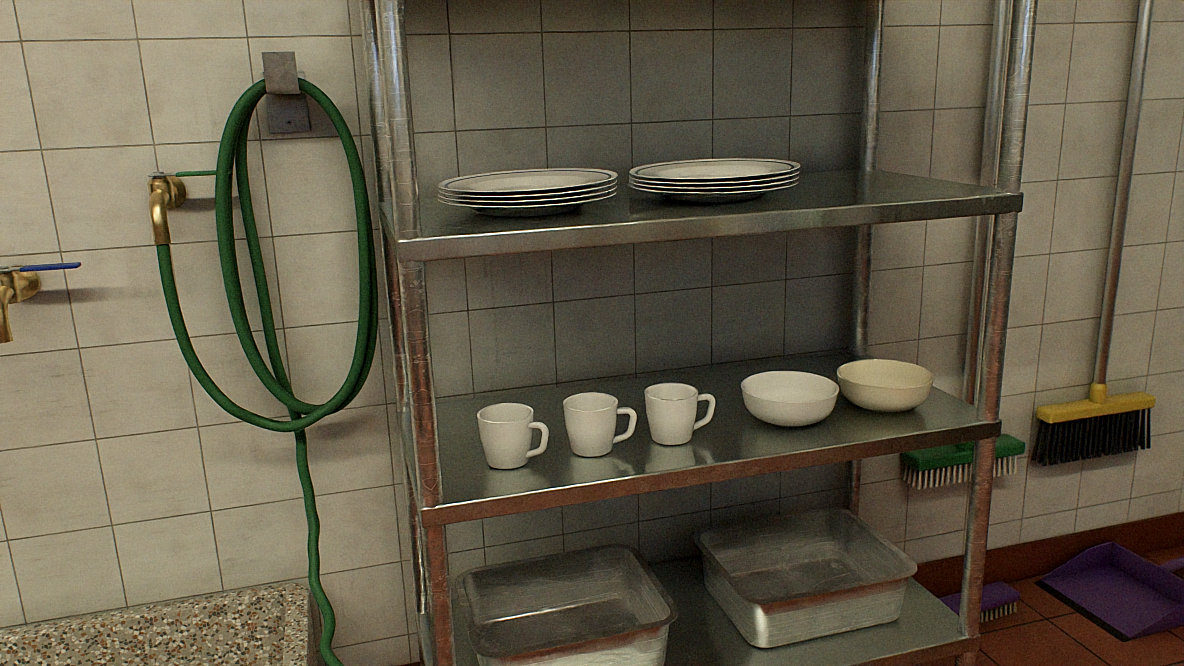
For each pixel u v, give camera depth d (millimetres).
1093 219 1880
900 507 1925
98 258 1374
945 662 1787
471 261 1535
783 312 1729
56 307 1374
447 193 1207
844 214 1239
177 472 1485
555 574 1599
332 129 1422
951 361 1868
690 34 1545
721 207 1253
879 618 1530
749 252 1677
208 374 1461
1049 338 1924
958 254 1807
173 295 1300
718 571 1534
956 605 1892
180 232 1397
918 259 1784
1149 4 1731
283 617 1555
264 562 1564
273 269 1449
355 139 1435
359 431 1554
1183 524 2169
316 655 1634
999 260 1337
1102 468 2060
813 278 1729
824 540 1743
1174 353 2035
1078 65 1777
